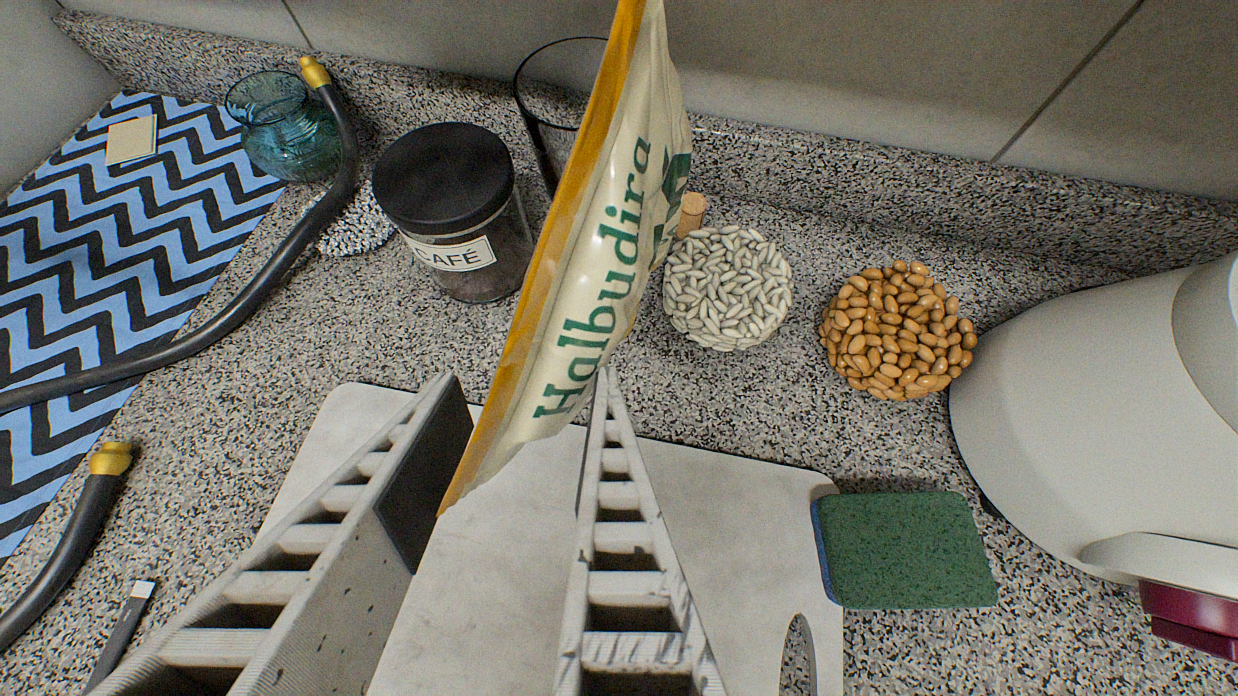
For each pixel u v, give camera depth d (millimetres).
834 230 418
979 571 270
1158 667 276
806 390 352
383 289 394
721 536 298
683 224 390
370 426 331
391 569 89
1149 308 236
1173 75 283
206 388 356
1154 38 270
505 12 352
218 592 70
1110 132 321
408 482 94
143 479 327
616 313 115
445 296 390
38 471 329
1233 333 197
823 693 262
